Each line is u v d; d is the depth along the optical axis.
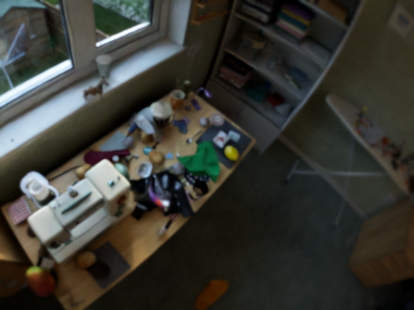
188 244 1.520
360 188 1.372
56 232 0.669
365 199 1.336
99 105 1.224
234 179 1.818
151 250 0.875
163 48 1.372
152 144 1.196
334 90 1.331
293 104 1.709
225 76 1.882
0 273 0.849
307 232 1.450
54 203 0.730
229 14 1.554
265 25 1.330
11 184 1.135
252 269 1.350
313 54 1.125
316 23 1.186
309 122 1.669
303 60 1.435
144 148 1.168
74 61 1.114
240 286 1.285
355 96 1.180
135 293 1.325
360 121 1.077
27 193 0.895
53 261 0.832
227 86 1.889
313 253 1.327
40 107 1.092
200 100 1.382
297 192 1.686
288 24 1.188
